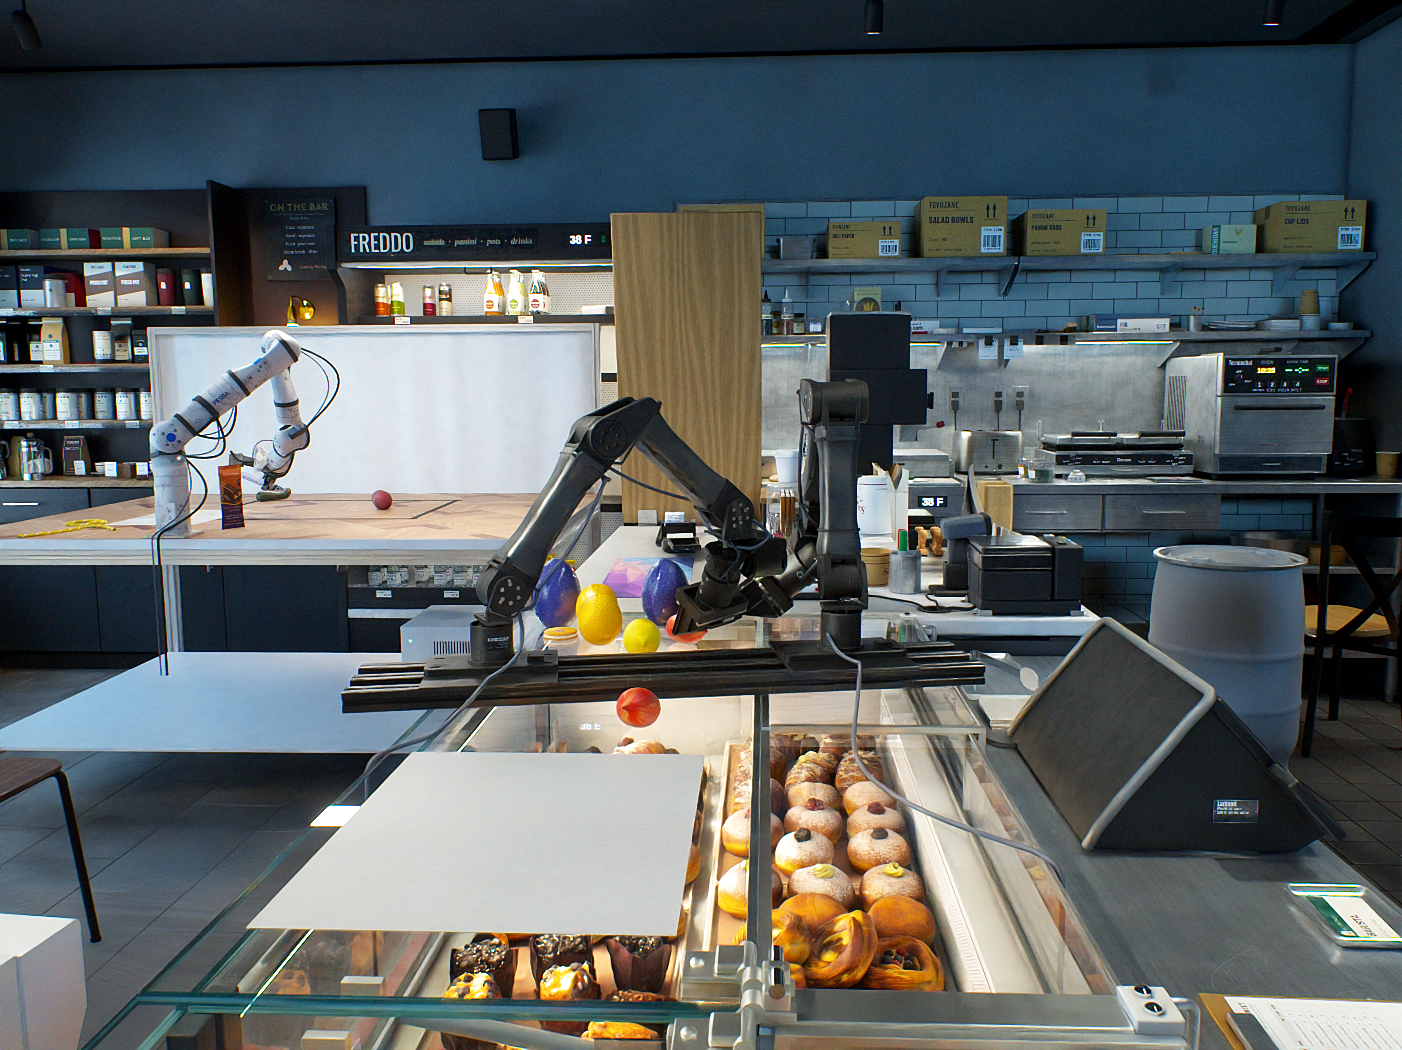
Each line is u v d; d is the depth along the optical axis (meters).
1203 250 4.948
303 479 4.510
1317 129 4.957
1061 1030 0.763
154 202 5.243
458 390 4.439
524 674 1.559
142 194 5.241
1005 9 4.421
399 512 3.838
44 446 5.416
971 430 4.992
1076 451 4.677
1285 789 1.194
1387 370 4.651
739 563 1.736
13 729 3.545
